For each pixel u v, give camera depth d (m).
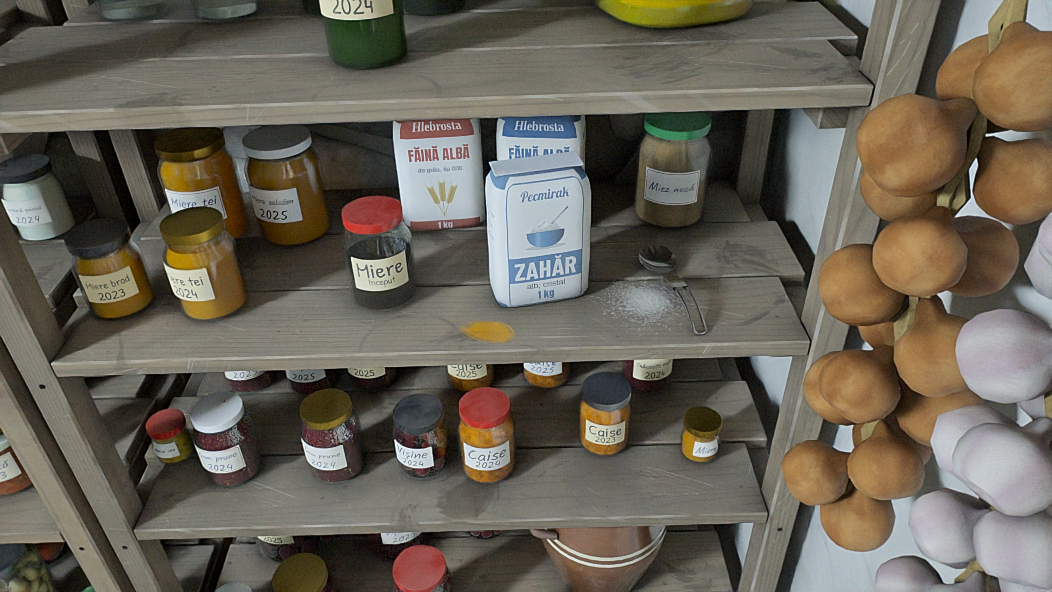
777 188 1.121
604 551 1.177
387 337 0.853
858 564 0.885
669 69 0.707
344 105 0.669
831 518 0.654
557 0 0.894
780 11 0.839
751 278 0.924
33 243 1.042
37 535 1.001
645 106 0.673
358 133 1.106
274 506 1.024
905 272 0.477
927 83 0.706
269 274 0.960
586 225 0.845
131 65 0.757
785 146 1.082
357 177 1.137
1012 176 0.453
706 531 1.403
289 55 0.772
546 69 0.716
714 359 1.234
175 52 0.786
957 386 0.503
